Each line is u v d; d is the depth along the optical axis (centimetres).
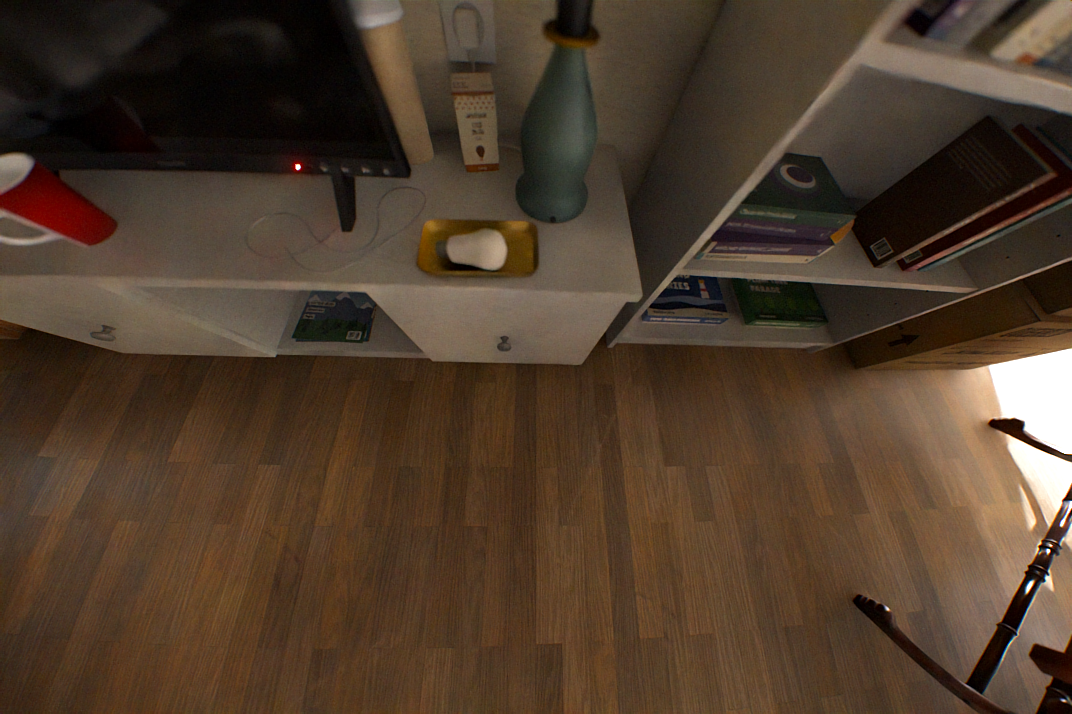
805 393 85.7
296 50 26.3
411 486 68.1
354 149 35.8
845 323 80.3
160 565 57.8
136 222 39.5
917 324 75.0
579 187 42.1
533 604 60.7
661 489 71.9
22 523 57.9
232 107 30.7
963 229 45.9
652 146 56.2
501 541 65.0
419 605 59.1
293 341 72.3
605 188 49.3
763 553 67.6
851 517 72.2
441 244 37.7
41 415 67.0
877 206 53.5
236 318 60.4
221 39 25.2
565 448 74.3
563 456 73.4
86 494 61.4
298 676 52.9
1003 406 89.3
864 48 21.0
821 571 66.8
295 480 66.6
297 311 75.7
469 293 40.3
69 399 69.1
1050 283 54.7
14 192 29.1
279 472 66.9
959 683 50.1
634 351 87.0
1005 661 60.9
